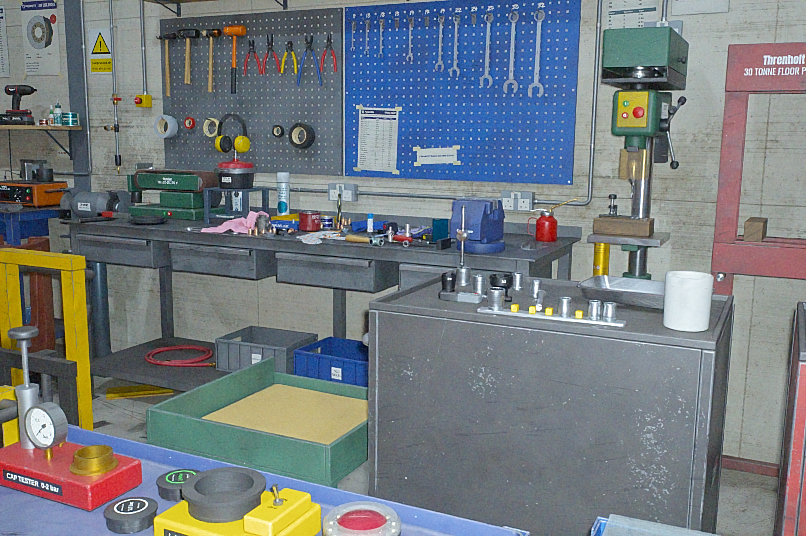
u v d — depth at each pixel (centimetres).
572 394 139.0
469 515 151.5
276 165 404.9
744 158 311.4
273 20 395.9
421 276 305.5
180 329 453.0
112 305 473.7
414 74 364.5
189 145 427.5
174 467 121.7
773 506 290.7
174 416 179.5
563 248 329.0
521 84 343.4
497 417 145.9
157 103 435.9
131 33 436.7
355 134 382.4
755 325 318.8
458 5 350.6
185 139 428.1
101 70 449.4
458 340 147.1
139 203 452.6
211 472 104.4
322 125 389.7
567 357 138.4
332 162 390.3
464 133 358.1
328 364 355.5
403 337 152.1
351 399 213.1
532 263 289.7
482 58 349.3
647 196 299.6
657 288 164.0
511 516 147.6
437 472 153.2
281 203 393.7
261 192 414.5
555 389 140.2
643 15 319.5
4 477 113.9
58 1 456.8
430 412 151.9
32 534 101.8
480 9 346.5
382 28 368.1
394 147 374.3
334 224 383.2
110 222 379.3
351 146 384.3
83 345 248.2
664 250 330.0
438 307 155.4
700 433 130.4
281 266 333.5
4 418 130.1
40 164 453.0
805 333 134.1
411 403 153.5
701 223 322.1
